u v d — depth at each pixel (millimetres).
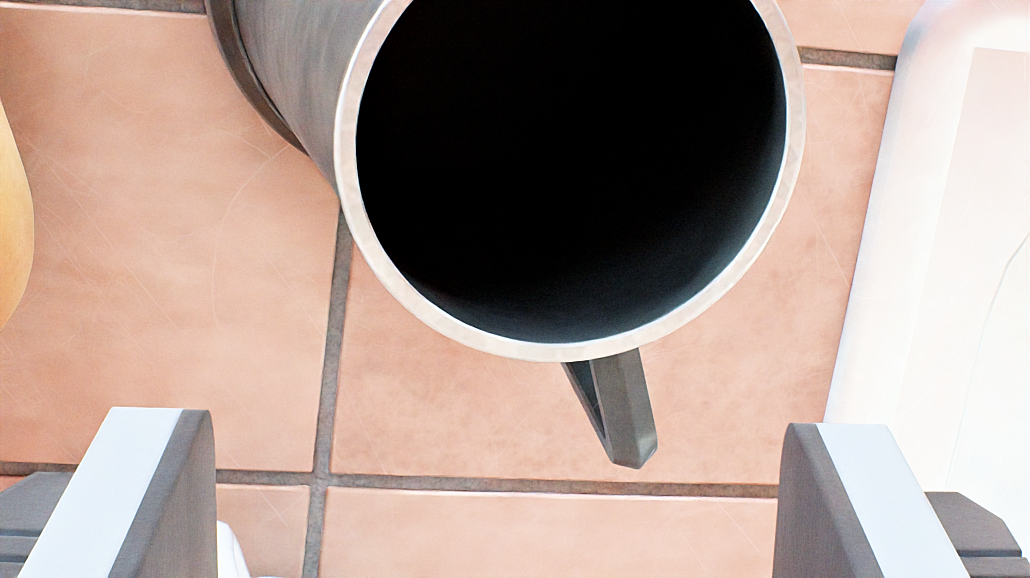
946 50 453
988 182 471
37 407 448
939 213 472
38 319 439
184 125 428
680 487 492
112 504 117
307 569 480
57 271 436
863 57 456
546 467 480
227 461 463
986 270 481
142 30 418
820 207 467
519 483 482
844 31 451
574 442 479
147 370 449
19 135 422
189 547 128
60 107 421
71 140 425
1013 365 687
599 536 491
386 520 477
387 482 475
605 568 495
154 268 440
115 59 420
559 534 489
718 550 500
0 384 443
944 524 128
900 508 120
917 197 467
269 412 460
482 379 467
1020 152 470
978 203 473
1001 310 677
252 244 443
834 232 471
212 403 456
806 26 448
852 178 466
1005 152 469
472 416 471
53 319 440
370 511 476
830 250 473
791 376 484
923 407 493
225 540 431
